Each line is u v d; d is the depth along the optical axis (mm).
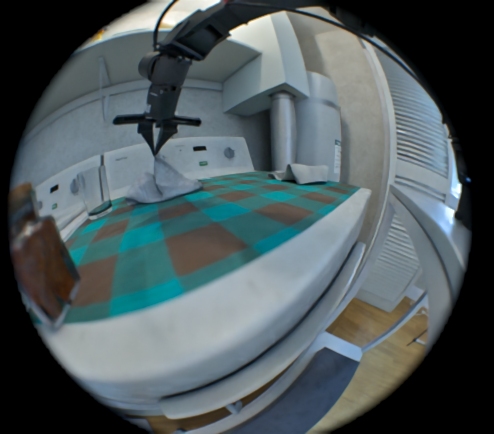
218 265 81
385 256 545
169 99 147
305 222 127
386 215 222
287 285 65
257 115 871
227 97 642
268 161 1071
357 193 237
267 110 902
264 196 217
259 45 313
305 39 474
